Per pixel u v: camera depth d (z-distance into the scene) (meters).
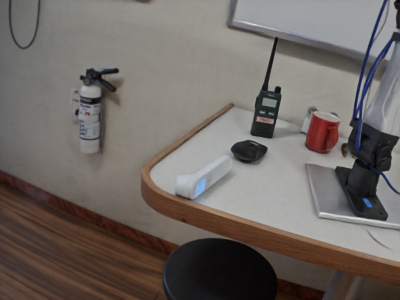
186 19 1.036
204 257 0.821
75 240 1.285
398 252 0.536
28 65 1.207
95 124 1.156
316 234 0.537
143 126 1.196
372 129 0.598
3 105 1.305
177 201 0.516
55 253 1.183
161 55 1.092
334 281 0.740
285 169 0.743
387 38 0.937
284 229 0.530
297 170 0.753
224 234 0.521
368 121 0.615
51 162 1.350
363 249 0.525
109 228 1.397
